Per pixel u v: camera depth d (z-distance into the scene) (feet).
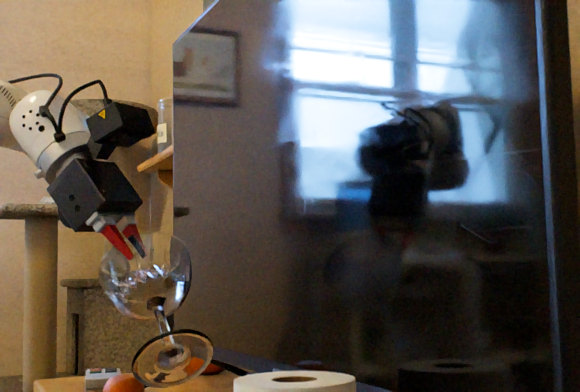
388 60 2.357
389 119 2.344
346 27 2.612
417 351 2.178
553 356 1.694
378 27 2.417
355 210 2.527
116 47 8.652
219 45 3.845
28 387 6.516
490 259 1.895
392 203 2.318
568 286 1.689
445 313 2.060
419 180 2.188
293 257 2.970
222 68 3.794
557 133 1.719
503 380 1.841
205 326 3.952
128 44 8.715
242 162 3.507
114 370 4.466
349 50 2.589
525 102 1.792
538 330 1.736
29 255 6.627
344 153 2.606
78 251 8.261
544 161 1.733
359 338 2.484
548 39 1.740
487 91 1.920
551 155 1.717
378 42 2.415
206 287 3.951
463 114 2.007
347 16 2.608
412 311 2.206
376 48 2.425
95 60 8.536
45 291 6.608
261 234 3.277
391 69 2.340
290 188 3.010
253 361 3.332
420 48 2.198
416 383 2.179
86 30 8.525
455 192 2.031
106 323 7.066
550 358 1.700
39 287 6.590
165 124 6.459
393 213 2.311
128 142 2.999
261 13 3.333
